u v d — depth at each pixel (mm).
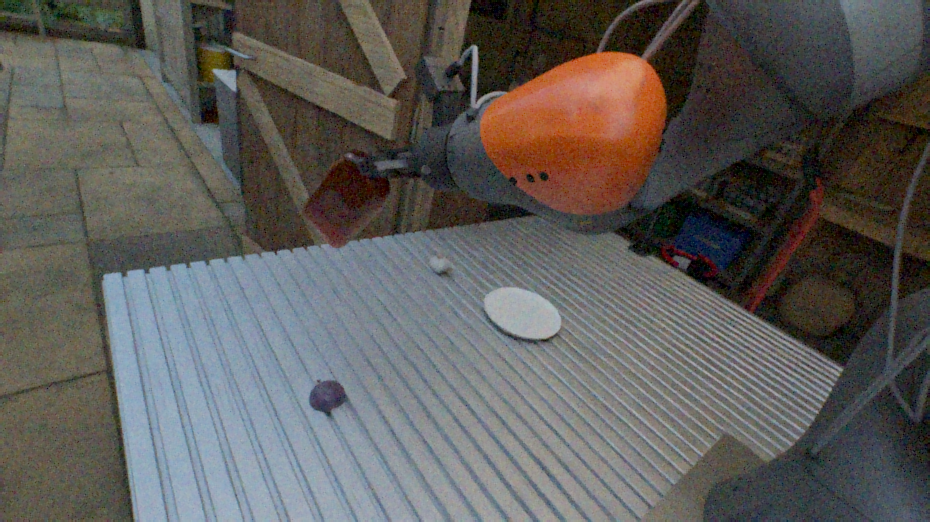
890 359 439
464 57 446
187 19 3174
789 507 513
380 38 1039
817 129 2860
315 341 754
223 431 585
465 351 820
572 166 325
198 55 3440
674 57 3457
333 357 732
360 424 646
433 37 1011
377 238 1116
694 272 1974
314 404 632
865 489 458
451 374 760
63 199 2210
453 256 1133
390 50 1038
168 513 490
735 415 839
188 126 3468
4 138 2628
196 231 2232
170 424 567
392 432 642
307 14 1205
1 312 1532
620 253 1390
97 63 4408
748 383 937
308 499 537
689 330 1072
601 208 361
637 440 725
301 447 581
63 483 1120
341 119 1240
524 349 864
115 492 1129
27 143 2630
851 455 475
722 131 342
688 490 651
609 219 400
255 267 896
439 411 684
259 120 1480
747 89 301
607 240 1459
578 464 658
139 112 3490
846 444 481
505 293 1014
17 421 1227
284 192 1546
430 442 632
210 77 3505
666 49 3492
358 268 979
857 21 251
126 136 3049
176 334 698
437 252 1128
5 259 1757
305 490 546
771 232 2765
